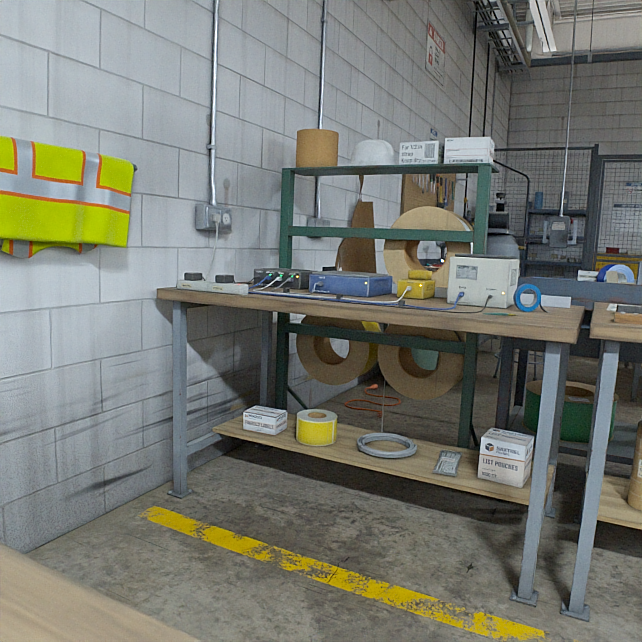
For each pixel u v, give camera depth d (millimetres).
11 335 1649
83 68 1771
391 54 4129
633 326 1389
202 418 2534
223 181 2496
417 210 2559
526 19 8117
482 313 1714
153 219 2134
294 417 2650
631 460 2247
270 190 2848
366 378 4322
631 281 2455
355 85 3623
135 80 1974
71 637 335
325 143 2707
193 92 2255
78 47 1744
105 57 1844
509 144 8896
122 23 1889
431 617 1550
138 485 2201
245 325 2771
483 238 2357
